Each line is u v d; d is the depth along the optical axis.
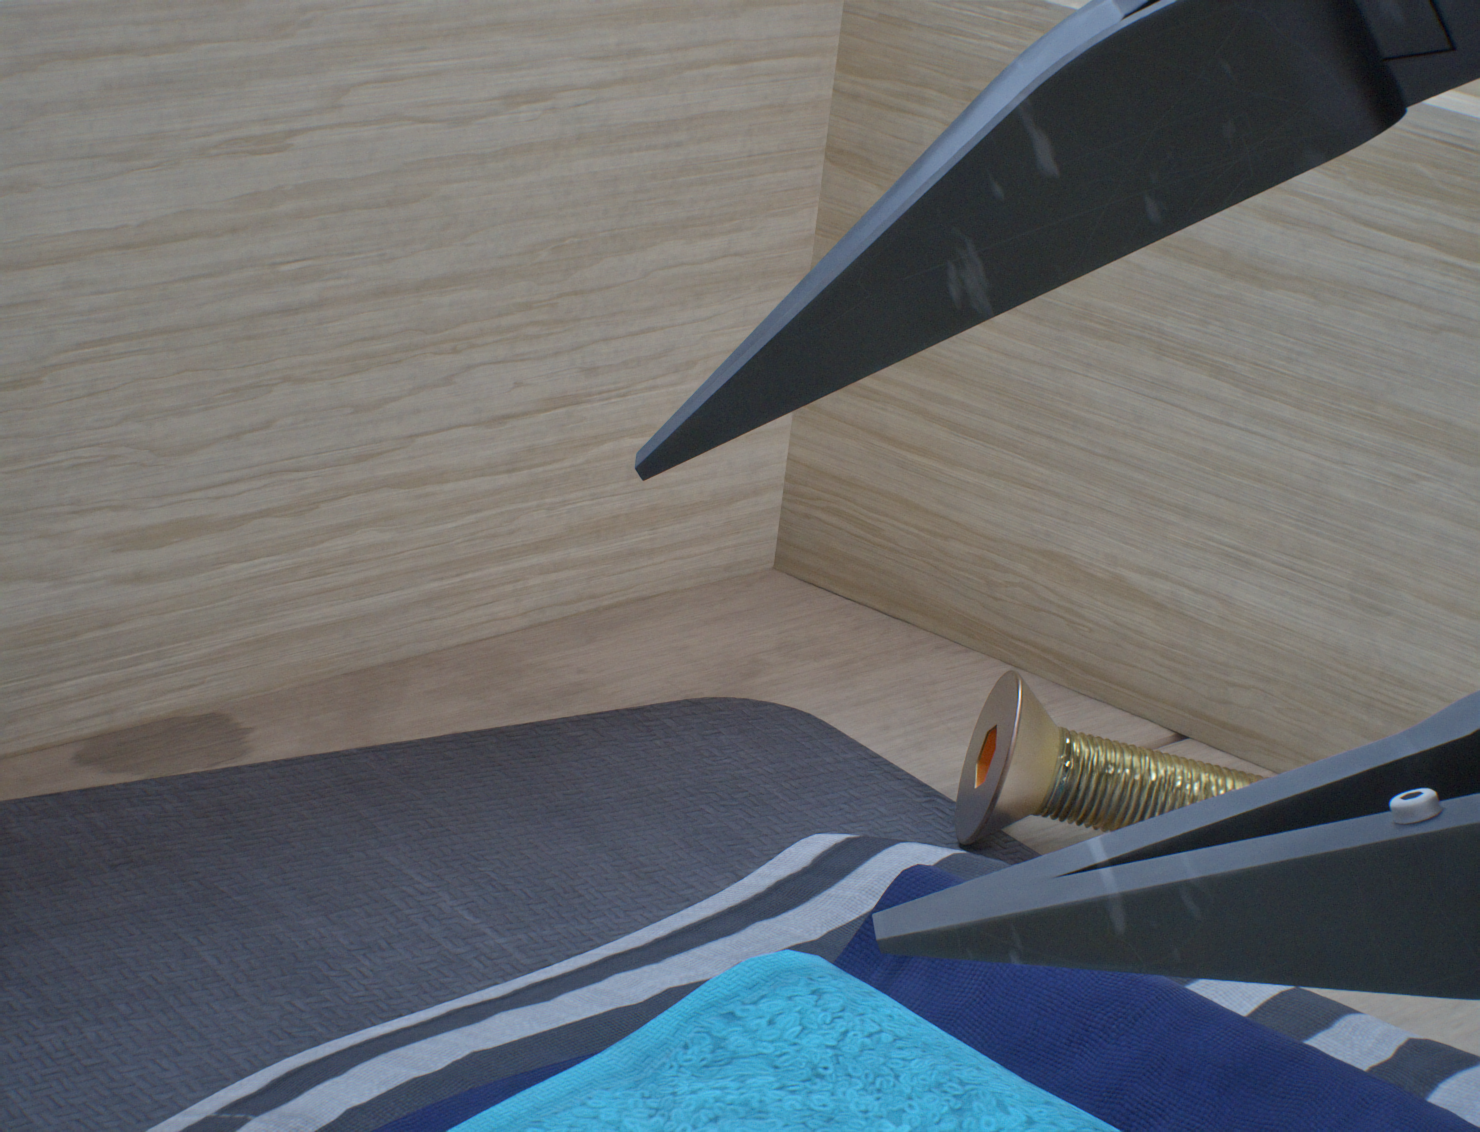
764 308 0.729
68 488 0.626
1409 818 0.361
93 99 0.602
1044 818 0.655
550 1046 0.520
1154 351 0.682
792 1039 0.477
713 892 0.612
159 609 0.649
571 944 0.589
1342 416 0.658
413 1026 0.533
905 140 0.711
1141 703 0.701
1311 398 0.661
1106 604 0.702
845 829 0.640
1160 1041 0.498
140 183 0.614
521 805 0.636
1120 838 0.386
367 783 0.639
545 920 0.596
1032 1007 0.509
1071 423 0.698
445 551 0.692
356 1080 0.511
